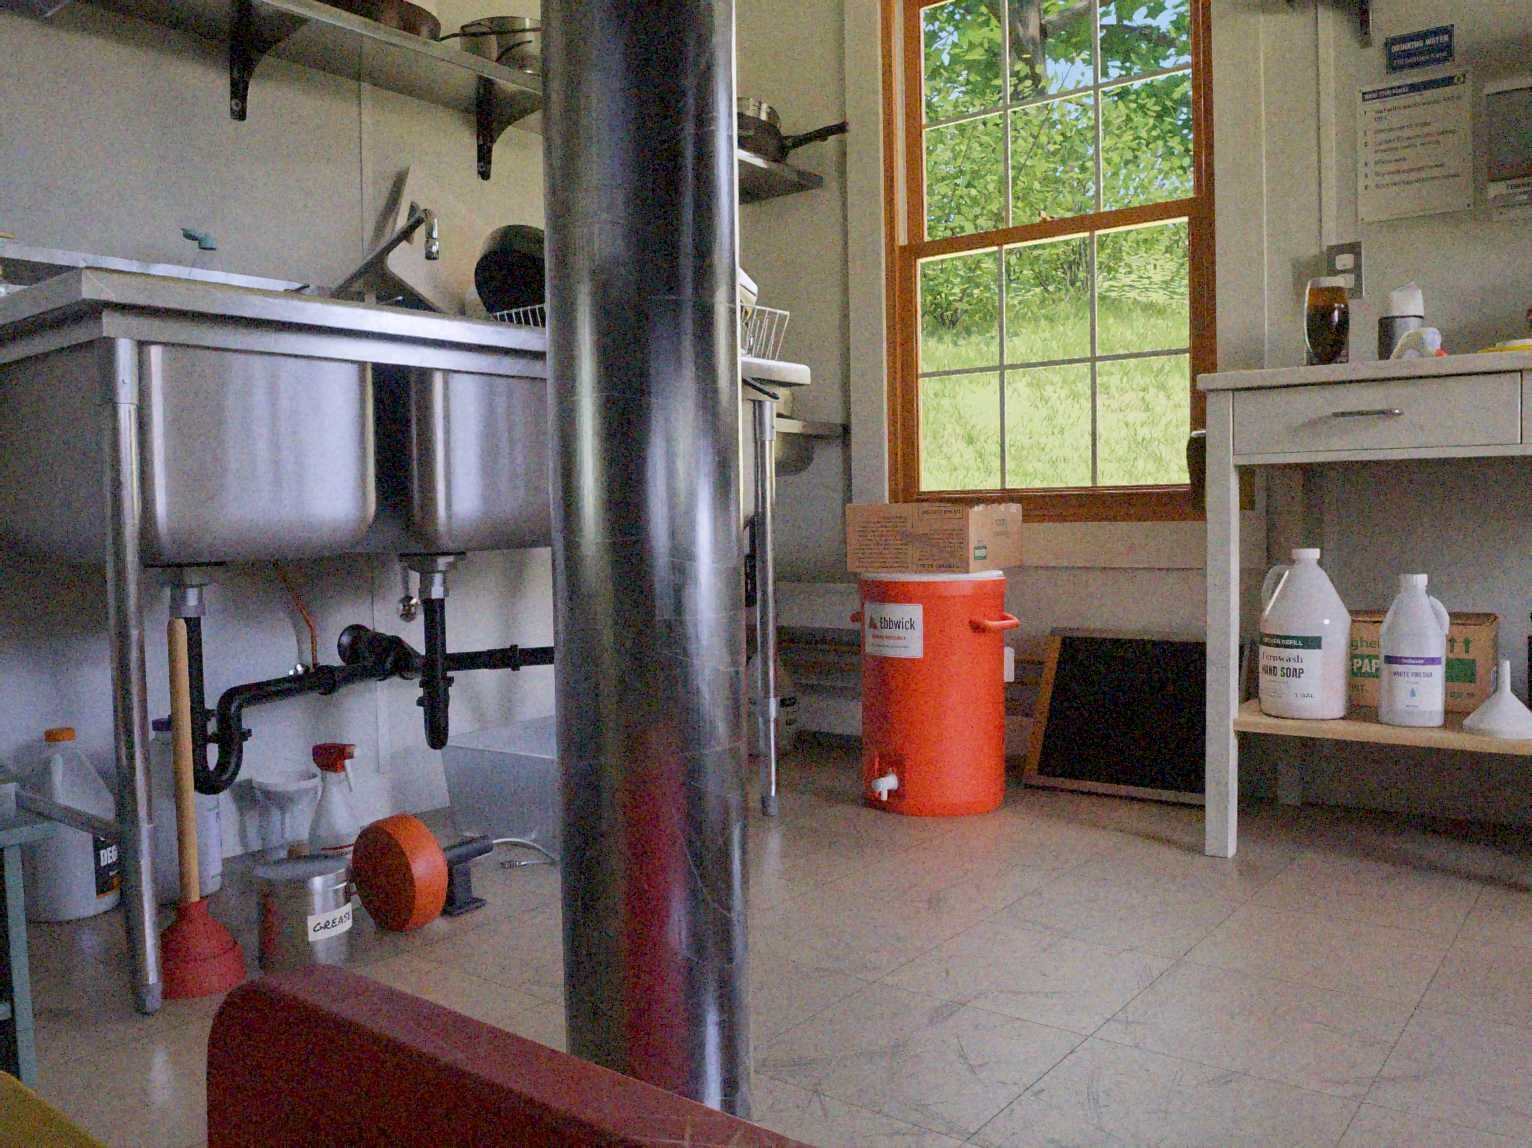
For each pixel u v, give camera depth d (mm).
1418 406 1936
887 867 2161
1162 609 2751
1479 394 1879
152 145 2150
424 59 2370
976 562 2554
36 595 2015
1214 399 2136
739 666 256
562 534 249
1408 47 2367
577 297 242
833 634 3318
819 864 2189
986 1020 1493
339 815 1948
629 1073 247
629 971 246
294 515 1685
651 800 244
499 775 2796
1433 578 2400
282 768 2380
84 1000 1581
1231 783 2159
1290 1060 1354
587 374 242
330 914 1692
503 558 2810
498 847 2336
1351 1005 1500
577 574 246
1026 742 2901
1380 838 2261
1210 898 1941
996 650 2548
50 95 2008
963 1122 1239
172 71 2173
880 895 2002
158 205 2162
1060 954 1712
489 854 2287
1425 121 2357
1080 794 2687
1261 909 1879
